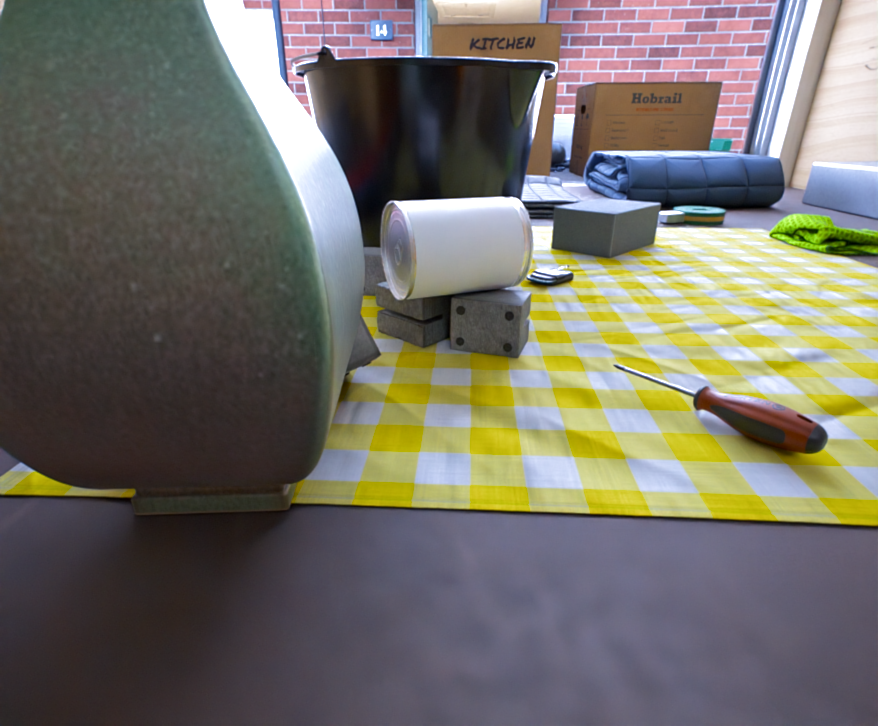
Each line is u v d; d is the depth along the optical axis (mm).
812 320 557
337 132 712
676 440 343
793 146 1748
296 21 3856
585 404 387
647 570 244
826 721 185
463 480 303
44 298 192
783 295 639
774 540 263
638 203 892
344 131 702
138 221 188
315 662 202
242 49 219
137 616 221
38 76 188
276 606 225
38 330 196
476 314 458
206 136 188
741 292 651
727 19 3736
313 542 259
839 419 369
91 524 271
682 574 243
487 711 185
